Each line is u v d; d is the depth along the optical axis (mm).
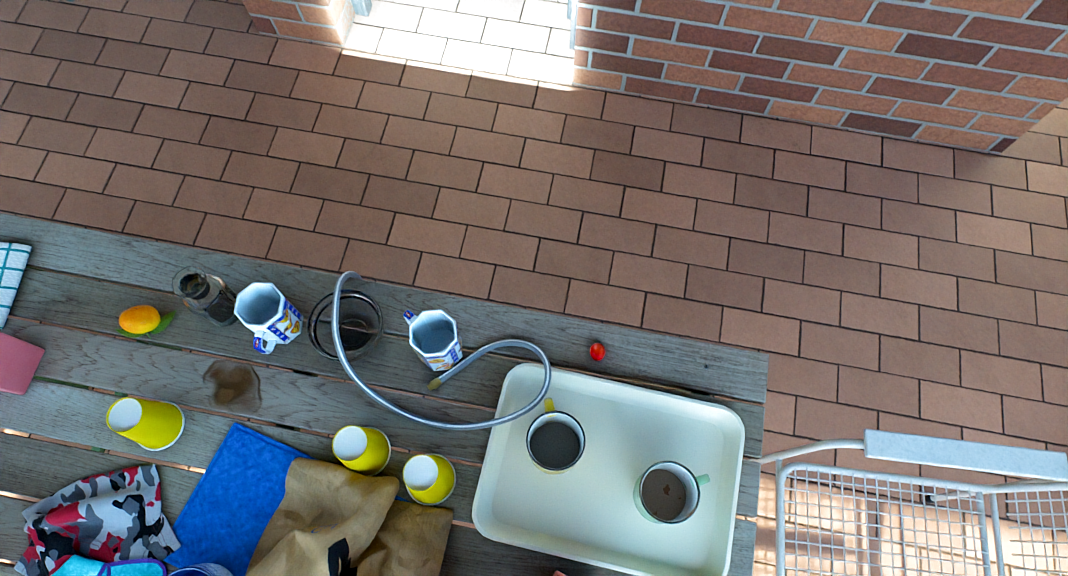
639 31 1901
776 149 2091
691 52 1939
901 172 2066
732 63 1949
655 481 1013
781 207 2020
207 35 2226
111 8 2262
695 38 1886
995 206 2027
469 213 2003
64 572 945
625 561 970
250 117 2115
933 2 1629
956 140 2074
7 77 2160
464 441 1039
